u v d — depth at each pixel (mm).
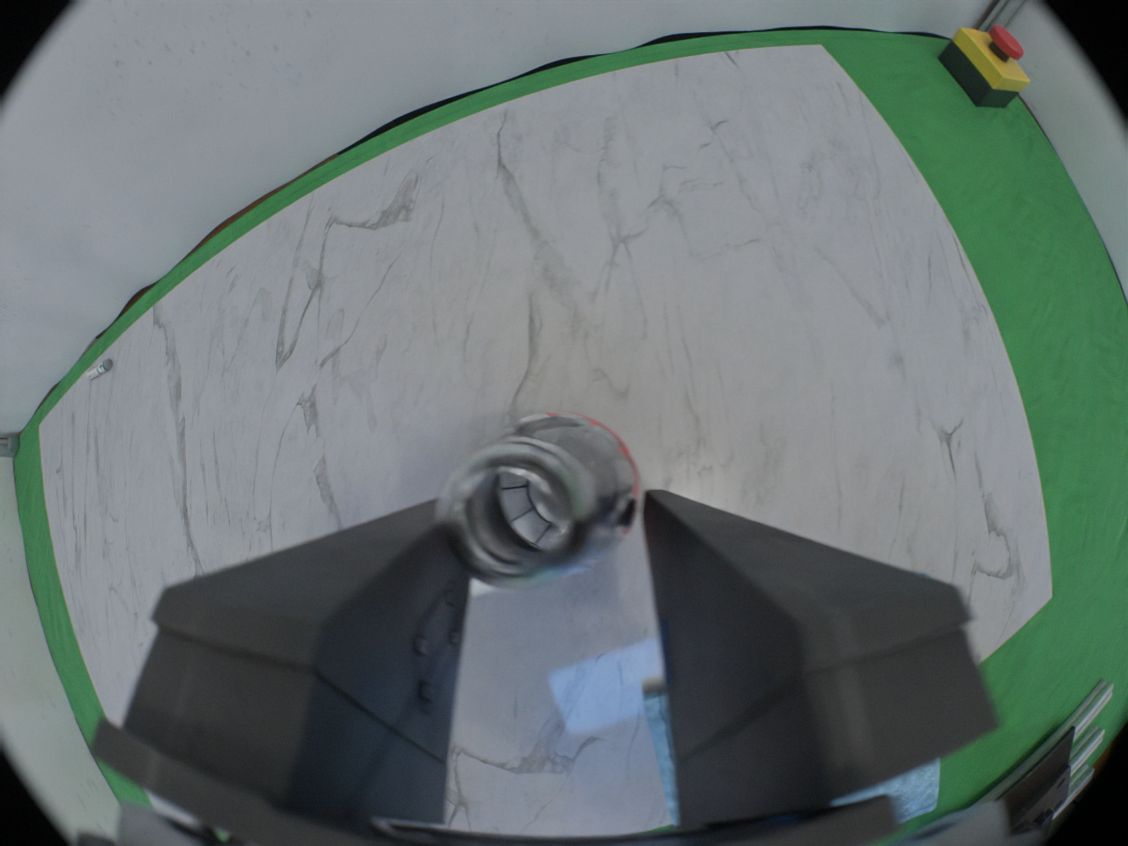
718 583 63
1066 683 177
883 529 216
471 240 255
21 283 174
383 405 251
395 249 260
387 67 226
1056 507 200
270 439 257
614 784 217
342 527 247
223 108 186
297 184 278
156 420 271
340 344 257
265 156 244
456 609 96
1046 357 211
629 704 222
